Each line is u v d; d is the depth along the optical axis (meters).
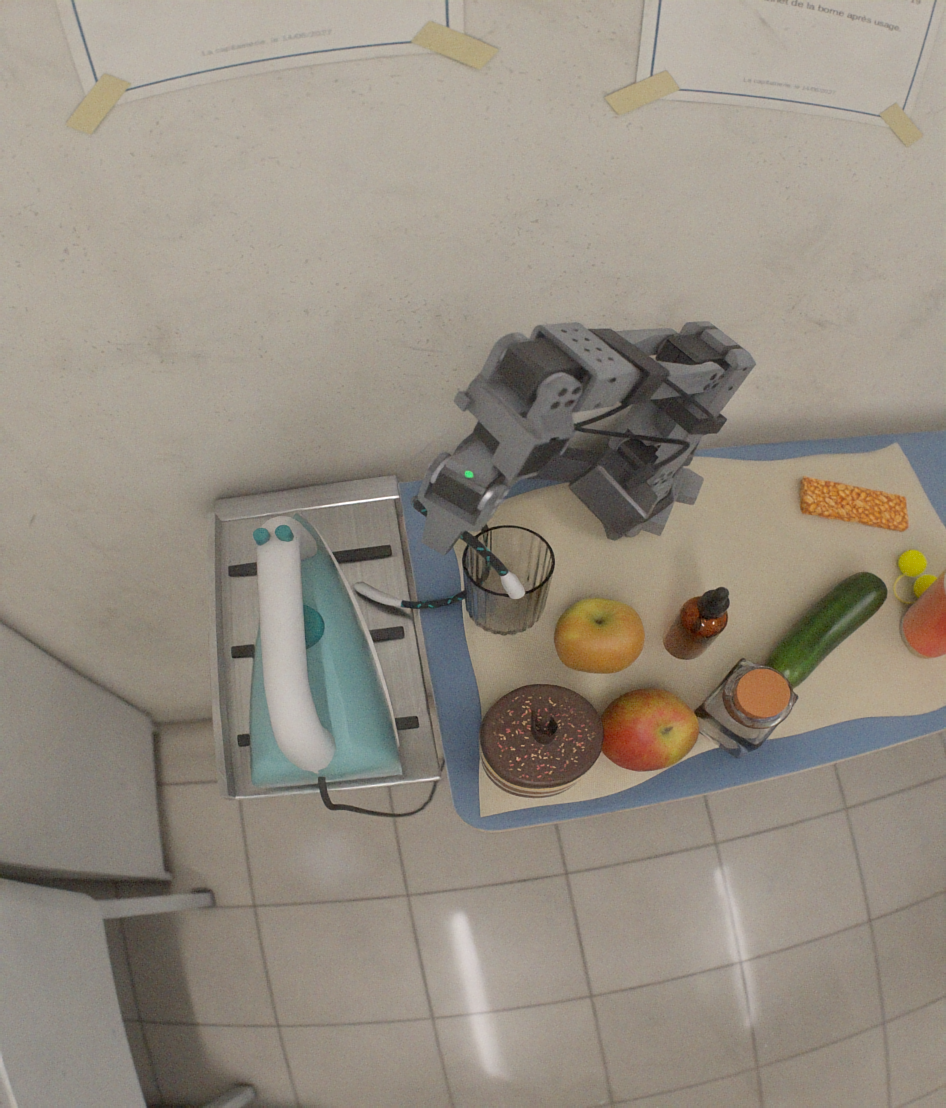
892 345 0.619
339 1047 1.139
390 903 1.302
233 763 0.590
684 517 0.681
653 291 0.535
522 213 0.450
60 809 0.944
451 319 0.542
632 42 0.318
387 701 0.604
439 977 1.221
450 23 0.299
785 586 0.642
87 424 0.579
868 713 0.577
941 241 0.481
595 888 1.307
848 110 0.359
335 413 0.630
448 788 1.421
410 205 0.432
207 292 0.473
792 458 0.714
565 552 0.665
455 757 0.576
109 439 0.605
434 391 0.623
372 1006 1.189
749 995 1.164
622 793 0.556
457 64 0.329
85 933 0.751
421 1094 1.082
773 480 0.700
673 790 0.556
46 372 0.509
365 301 0.511
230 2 0.261
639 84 0.349
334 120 0.357
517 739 0.507
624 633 0.552
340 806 0.564
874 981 1.144
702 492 0.694
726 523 0.677
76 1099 0.522
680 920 1.263
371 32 0.299
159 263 0.438
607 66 0.336
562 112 0.370
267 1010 1.178
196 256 0.440
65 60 0.267
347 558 0.680
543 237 0.473
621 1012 1.168
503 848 1.356
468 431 0.685
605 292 0.532
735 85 0.347
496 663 0.614
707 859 1.325
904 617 0.608
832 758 0.562
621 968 1.218
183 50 0.285
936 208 0.444
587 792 0.557
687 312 0.562
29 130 0.306
